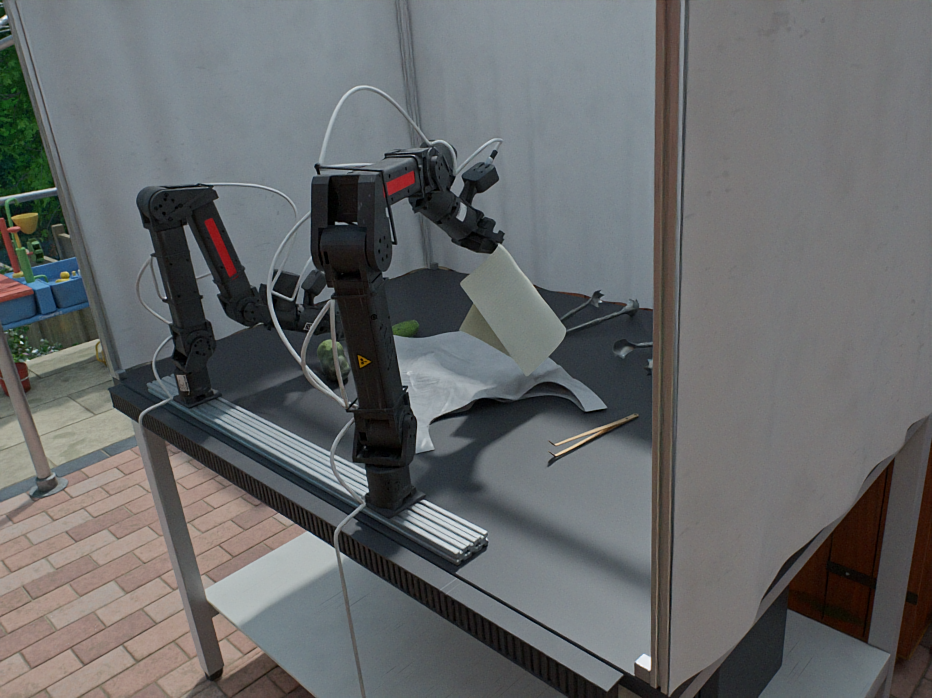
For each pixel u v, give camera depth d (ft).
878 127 2.696
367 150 6.778
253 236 6.131
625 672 2.646
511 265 4.408
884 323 3.253
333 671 5.483
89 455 10.524
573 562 3.206
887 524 4.935
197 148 5.676
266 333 6.132
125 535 8.675
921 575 5.604
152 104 5.368
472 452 4.119
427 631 5.777
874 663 5.157
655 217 1.970
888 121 2.733
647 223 5.712
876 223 2.870
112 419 11.538
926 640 6.308
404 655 5.570
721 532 2.456
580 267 6.318
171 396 4.779
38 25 4.801
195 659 6.789
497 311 4.398
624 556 3.215
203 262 5.866
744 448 2.415
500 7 5.972
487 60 6.249
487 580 3.144
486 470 3.937
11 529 8.971
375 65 6.627
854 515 5.797
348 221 3.142
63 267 13.811
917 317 3.538
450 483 3.850
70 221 5.072
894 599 5.073
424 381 4.883
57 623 7.377
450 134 6.778
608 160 5.759
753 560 2.664
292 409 4.794
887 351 3.417
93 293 5.268
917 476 4.699
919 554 5.545
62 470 10.188
